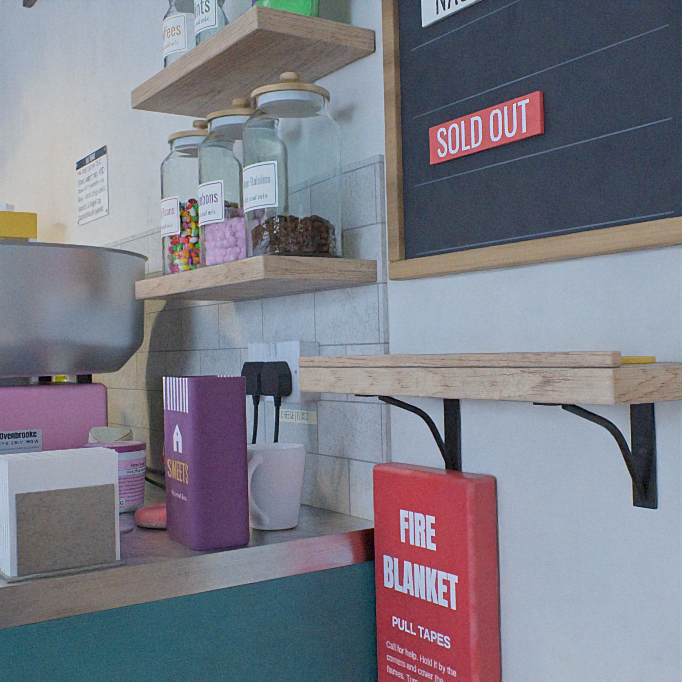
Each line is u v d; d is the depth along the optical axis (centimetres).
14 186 261.0
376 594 109.1
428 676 101.0
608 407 84.8
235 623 100.4
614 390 65.7
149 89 131.7
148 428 177.0
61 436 143.5
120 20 188.7
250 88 128.8
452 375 80.2
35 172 242.9
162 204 133.8
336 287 121.3
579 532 88.0
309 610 105.7
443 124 101.0
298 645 104.8
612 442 84.5
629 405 82.8
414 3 105.9
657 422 80.3
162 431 171.3
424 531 101.2
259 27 105.1
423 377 83.5
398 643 105.5
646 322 81.2
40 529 90.2
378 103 114.2
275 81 125.8
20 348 131.3
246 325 142.7
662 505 80.0
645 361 75.4
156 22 172.9
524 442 93.9
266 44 110.6
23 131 252.2
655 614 80.8
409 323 109.6
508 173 93.5
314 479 126.6
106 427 142.2
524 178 91.7
